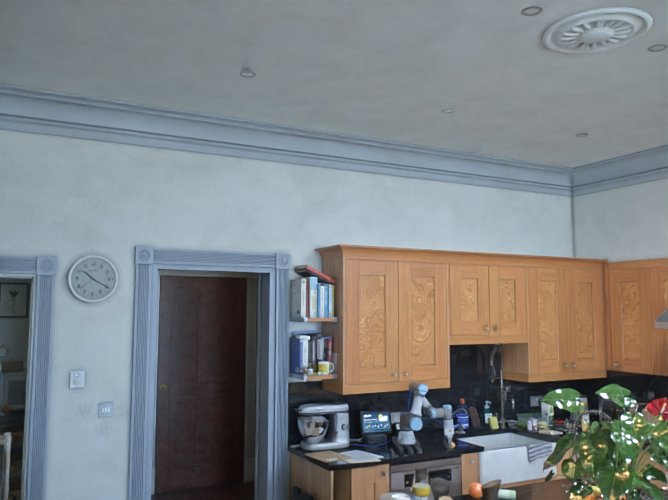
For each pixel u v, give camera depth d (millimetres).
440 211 5419
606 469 2586
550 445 4867
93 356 4050
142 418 4137
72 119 4081
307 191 4852
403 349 4723
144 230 4264
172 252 4319
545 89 3797
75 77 3623
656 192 5366
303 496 4238
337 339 4574
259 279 4854
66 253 4029
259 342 4803
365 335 4593
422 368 4787
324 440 4549
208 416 6057
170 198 4364
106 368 4079
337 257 4624
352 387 4500
